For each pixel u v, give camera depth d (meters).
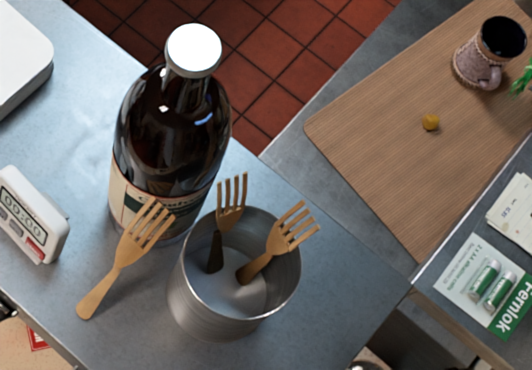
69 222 0.704
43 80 0.739
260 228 0.617
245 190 0.559
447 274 0.913
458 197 1.526
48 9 0.767
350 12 2.616
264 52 2.573
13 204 0.660
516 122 1.572
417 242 1.499
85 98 0.739
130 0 2.631
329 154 1.553
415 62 1.612
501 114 1.577
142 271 0.691
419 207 1.520
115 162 0.568
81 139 0.727
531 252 0.918
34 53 0.716
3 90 0.705
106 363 0.667
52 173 0.717
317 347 0.670
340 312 0.679
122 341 0.673
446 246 0.925
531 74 1.017
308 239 0.698
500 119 1.574
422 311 1.464
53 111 0.735
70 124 0.731
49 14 0.765
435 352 1.498
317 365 0.666
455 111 1.579
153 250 0.696
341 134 1.565
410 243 1.499
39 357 1.116
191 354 0.669
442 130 1.567
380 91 1.593
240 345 0.671
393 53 1.622
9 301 0.709
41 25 0.762
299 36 2.590
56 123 0.732
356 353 0.669
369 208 1.524
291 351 0.669
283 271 0.620
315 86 2.536
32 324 0.717
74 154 0.723
